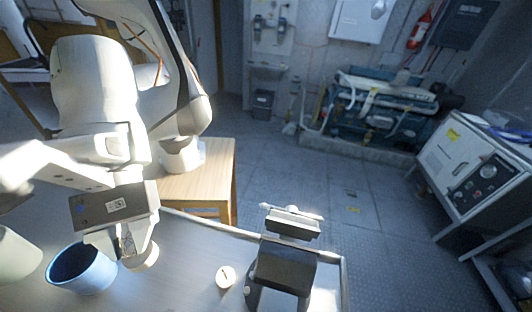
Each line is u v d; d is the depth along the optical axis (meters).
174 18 1.986
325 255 0.421
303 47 2.303
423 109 1.829
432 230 1.525
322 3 1.995
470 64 1.987
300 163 2.077
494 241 1.135
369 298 1.089
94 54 0.199
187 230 0.449
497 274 1.140
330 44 2.215
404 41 2.024
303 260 0.295
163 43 0.276
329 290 0.376
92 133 0.184
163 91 0.284
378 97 1.861
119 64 0.219
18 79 1.424
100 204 0.197
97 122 0.189
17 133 1.057
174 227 0.451
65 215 0.441
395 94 1.885
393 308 1.056
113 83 0.206
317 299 0.361
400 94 1.872
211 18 2.830
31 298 0.311
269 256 0.298
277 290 0.287
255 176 1.840
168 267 0.379
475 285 1.194
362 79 1.967
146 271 0.368
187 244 0.422
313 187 1.799
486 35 1.823
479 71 1.860
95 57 0.199
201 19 2.595
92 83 0.192
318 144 2.248
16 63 1.623
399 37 2.014
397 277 1.199
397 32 1.992
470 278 1.230
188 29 2.328
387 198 1.775
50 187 0.500
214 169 0.730
